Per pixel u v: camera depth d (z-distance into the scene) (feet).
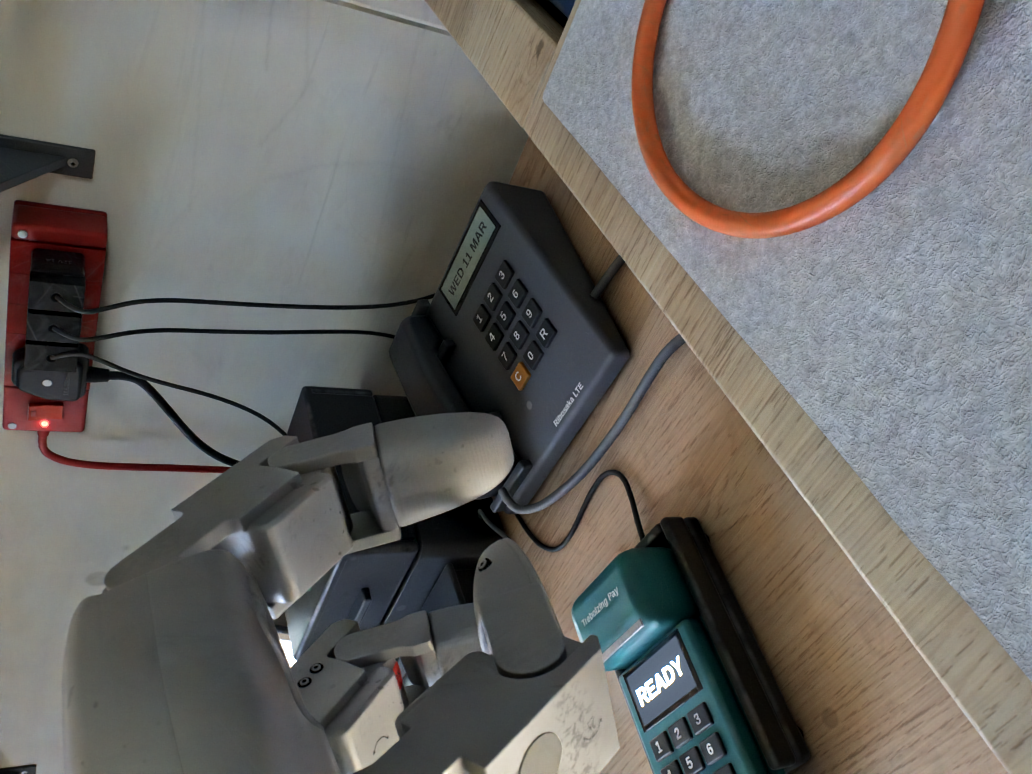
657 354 1.873
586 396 1.994
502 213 2.156
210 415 2.880
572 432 2.084
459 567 2.327
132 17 1.988
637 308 1.943
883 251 0.877
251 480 0.636
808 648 1.472
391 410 2.540
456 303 2.347
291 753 0.421
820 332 0.943
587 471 2.016
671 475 1.810
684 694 1.550
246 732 0.419
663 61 1.206
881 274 0.878
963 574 0.780
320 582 2.226
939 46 0.765
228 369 2.777
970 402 0.784
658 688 1.613
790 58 1.000
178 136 2.216
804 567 1.490
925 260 0.835
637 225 1.262
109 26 1.984
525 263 2.107
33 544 2.992
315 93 2.266
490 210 2.193
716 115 1.105
